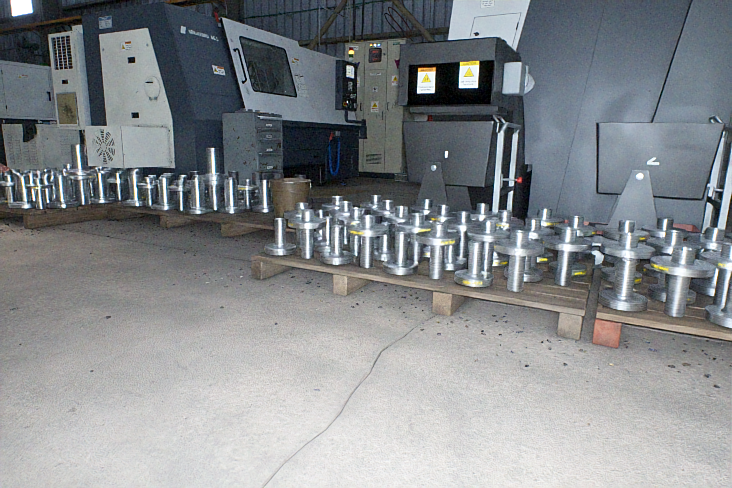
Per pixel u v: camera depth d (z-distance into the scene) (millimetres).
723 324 1445
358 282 2096
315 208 3770
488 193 3395
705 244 1856
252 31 5299
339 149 6683
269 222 3113
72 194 3781
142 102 4656
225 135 4626
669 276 1546
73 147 3583
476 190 3420
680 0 2917
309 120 5964
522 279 1760
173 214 3369
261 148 4563
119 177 3925
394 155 8014
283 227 2244
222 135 4730
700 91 2924
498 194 2592
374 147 8160
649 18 3006
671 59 2991
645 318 1517
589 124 3269
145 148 4356
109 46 4737
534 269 1945
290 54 5865
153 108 4600
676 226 3080
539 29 3310
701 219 3037
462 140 2666
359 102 8143
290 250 2234
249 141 4501
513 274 1756
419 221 2090
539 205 3515
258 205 3588
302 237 2175
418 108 2743
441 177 2720
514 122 2938
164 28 4365
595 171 3303
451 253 2048
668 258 1572
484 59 2379
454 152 2706
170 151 4589
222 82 4804
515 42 3393
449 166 2742
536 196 3514
